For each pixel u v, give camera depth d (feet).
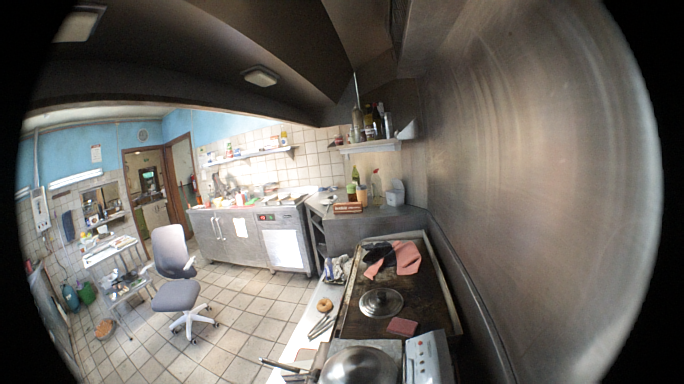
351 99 5.775
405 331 1.715
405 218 4.073
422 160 4.042
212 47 1.549
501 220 1.179
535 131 0.701
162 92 1.381
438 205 3.161
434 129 2.938
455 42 1.391
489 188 1.370
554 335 0.368
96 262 2.279
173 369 2.317
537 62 0.506
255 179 8.667
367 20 2.751
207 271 7.446
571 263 0.419
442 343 1.158
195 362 2.825
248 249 6.929
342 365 1.087
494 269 1.228
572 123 0.401
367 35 3.324
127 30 0.556
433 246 3.377
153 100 1.147
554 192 0.596
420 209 4.252
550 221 0.625
